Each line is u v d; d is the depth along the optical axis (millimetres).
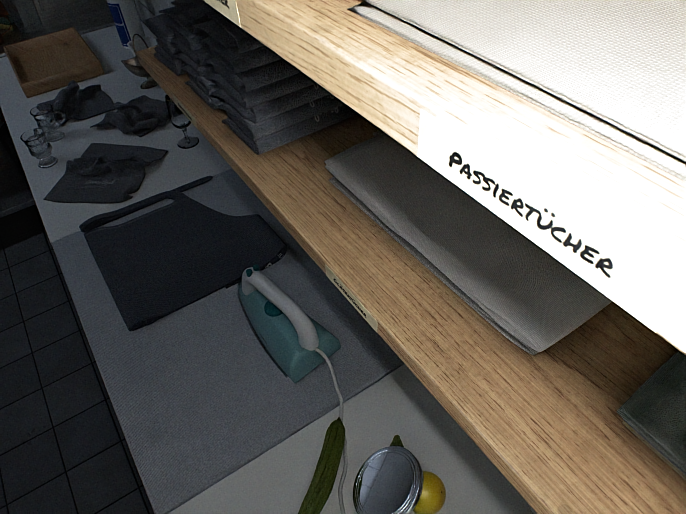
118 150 1543
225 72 608
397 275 512
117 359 1029
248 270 980
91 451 1841
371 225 563
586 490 363
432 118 161
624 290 126
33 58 2017
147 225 1294
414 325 469
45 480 1776
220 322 1081
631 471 371
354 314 1078
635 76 156
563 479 370
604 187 131
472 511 805
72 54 2022
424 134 168
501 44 175
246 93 603
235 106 638
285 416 928
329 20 211
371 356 1006
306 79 630
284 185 619
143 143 1570
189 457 884
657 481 365
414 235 501
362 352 1013
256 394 961
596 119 149
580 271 136
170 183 1425
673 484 363
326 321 1069
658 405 372
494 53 171
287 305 918
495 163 145
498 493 822
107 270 1166
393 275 512
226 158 685
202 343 1046
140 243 1250
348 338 1037
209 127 717
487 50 173
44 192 1427
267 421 923
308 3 225
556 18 187
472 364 438
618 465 374
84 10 2366
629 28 178
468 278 459
